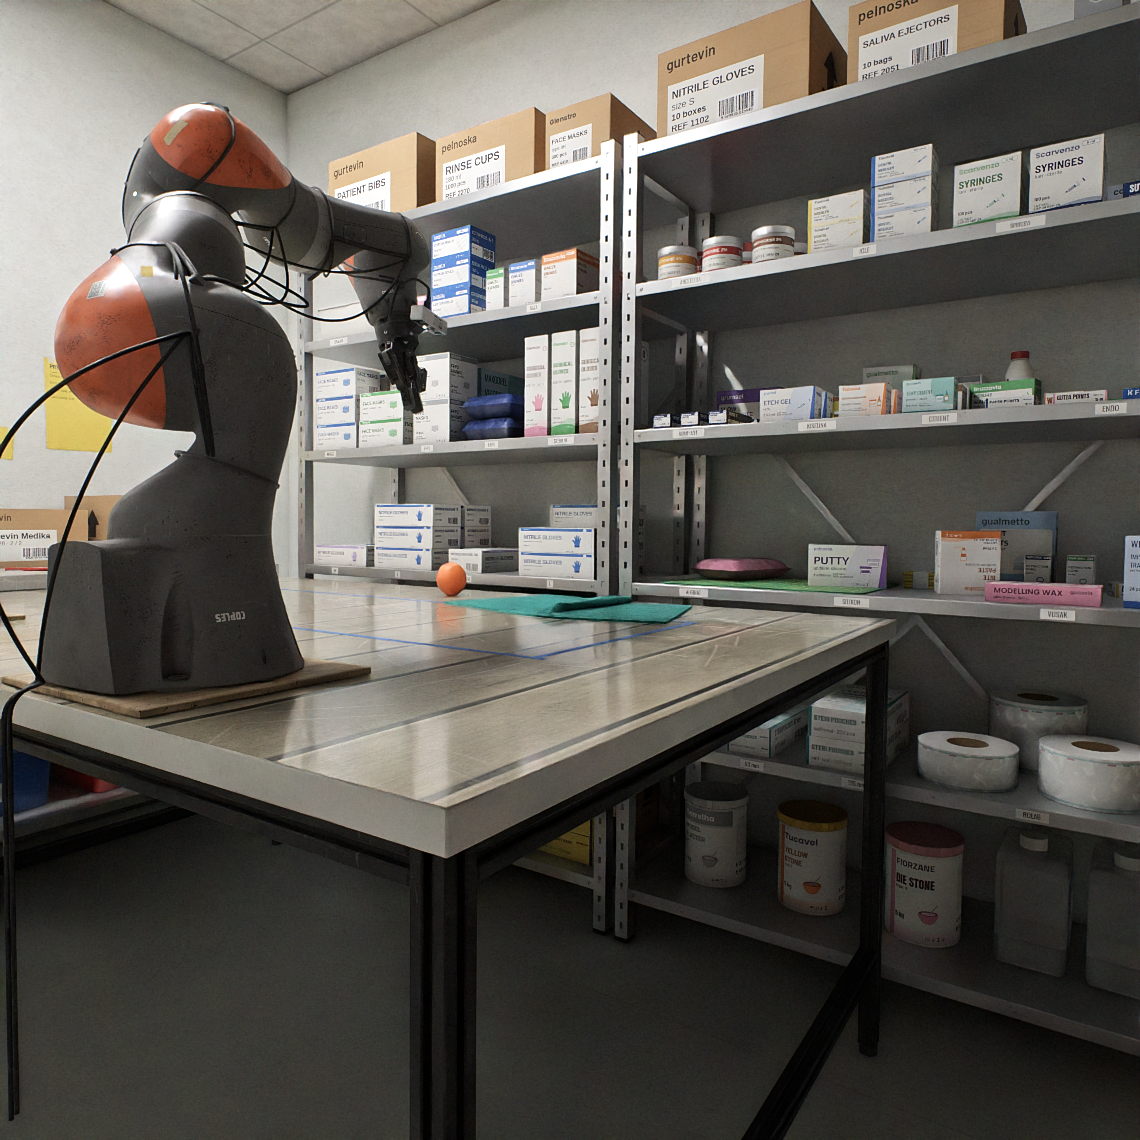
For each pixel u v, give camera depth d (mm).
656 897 1997
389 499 3140
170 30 2962
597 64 2567
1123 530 1837
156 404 872
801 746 1951
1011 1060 1614
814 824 1895
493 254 2388
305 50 3081
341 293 3258
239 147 1141
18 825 2154
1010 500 1960
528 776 603
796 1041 1667
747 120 1812
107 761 798
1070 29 1470
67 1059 1591
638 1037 1675
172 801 724
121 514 873
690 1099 1496
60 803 2322
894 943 1785
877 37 1722
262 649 896
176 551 859
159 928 2102
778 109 1773
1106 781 1512
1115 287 1832
